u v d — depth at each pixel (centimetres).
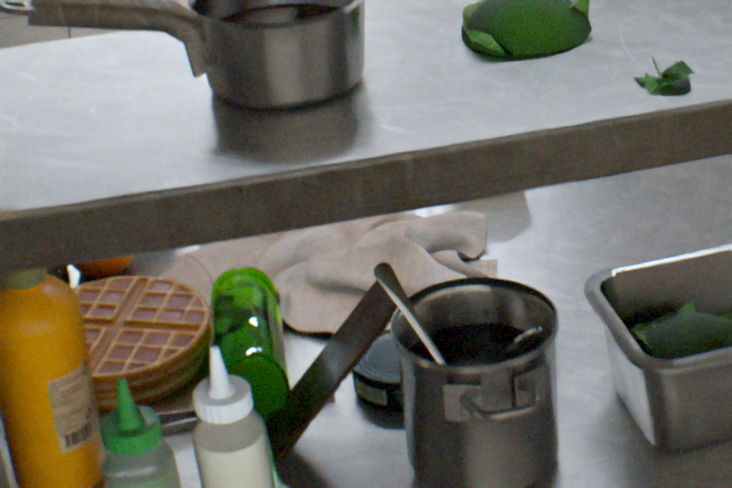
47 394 109.5
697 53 108.6
